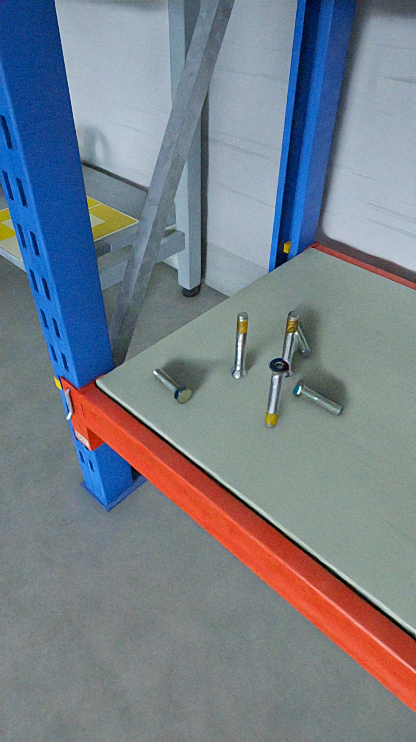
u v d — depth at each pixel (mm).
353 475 488
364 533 441
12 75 361
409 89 686
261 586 666
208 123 963
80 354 552
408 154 730
